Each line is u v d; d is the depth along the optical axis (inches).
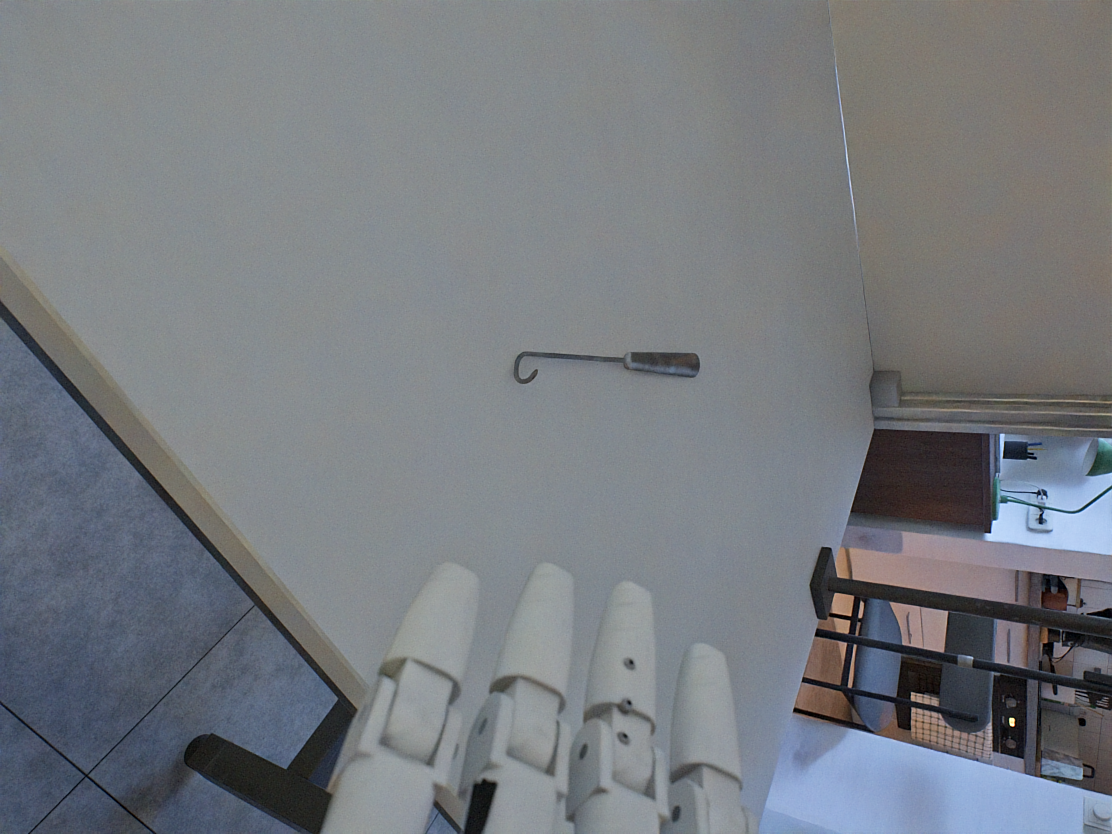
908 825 82.90
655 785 4.94
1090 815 77.94
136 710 34.94
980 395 38.92
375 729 4.10
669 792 5.33
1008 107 30.24
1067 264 33.06
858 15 30.58
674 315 19.53
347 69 10.39
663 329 19.01
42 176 7.33
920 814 83.44
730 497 23.41
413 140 11.49
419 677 4.54
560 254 14.97
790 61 26.94
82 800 33.11
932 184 33.50
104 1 7.74
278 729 41.50
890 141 33.14
